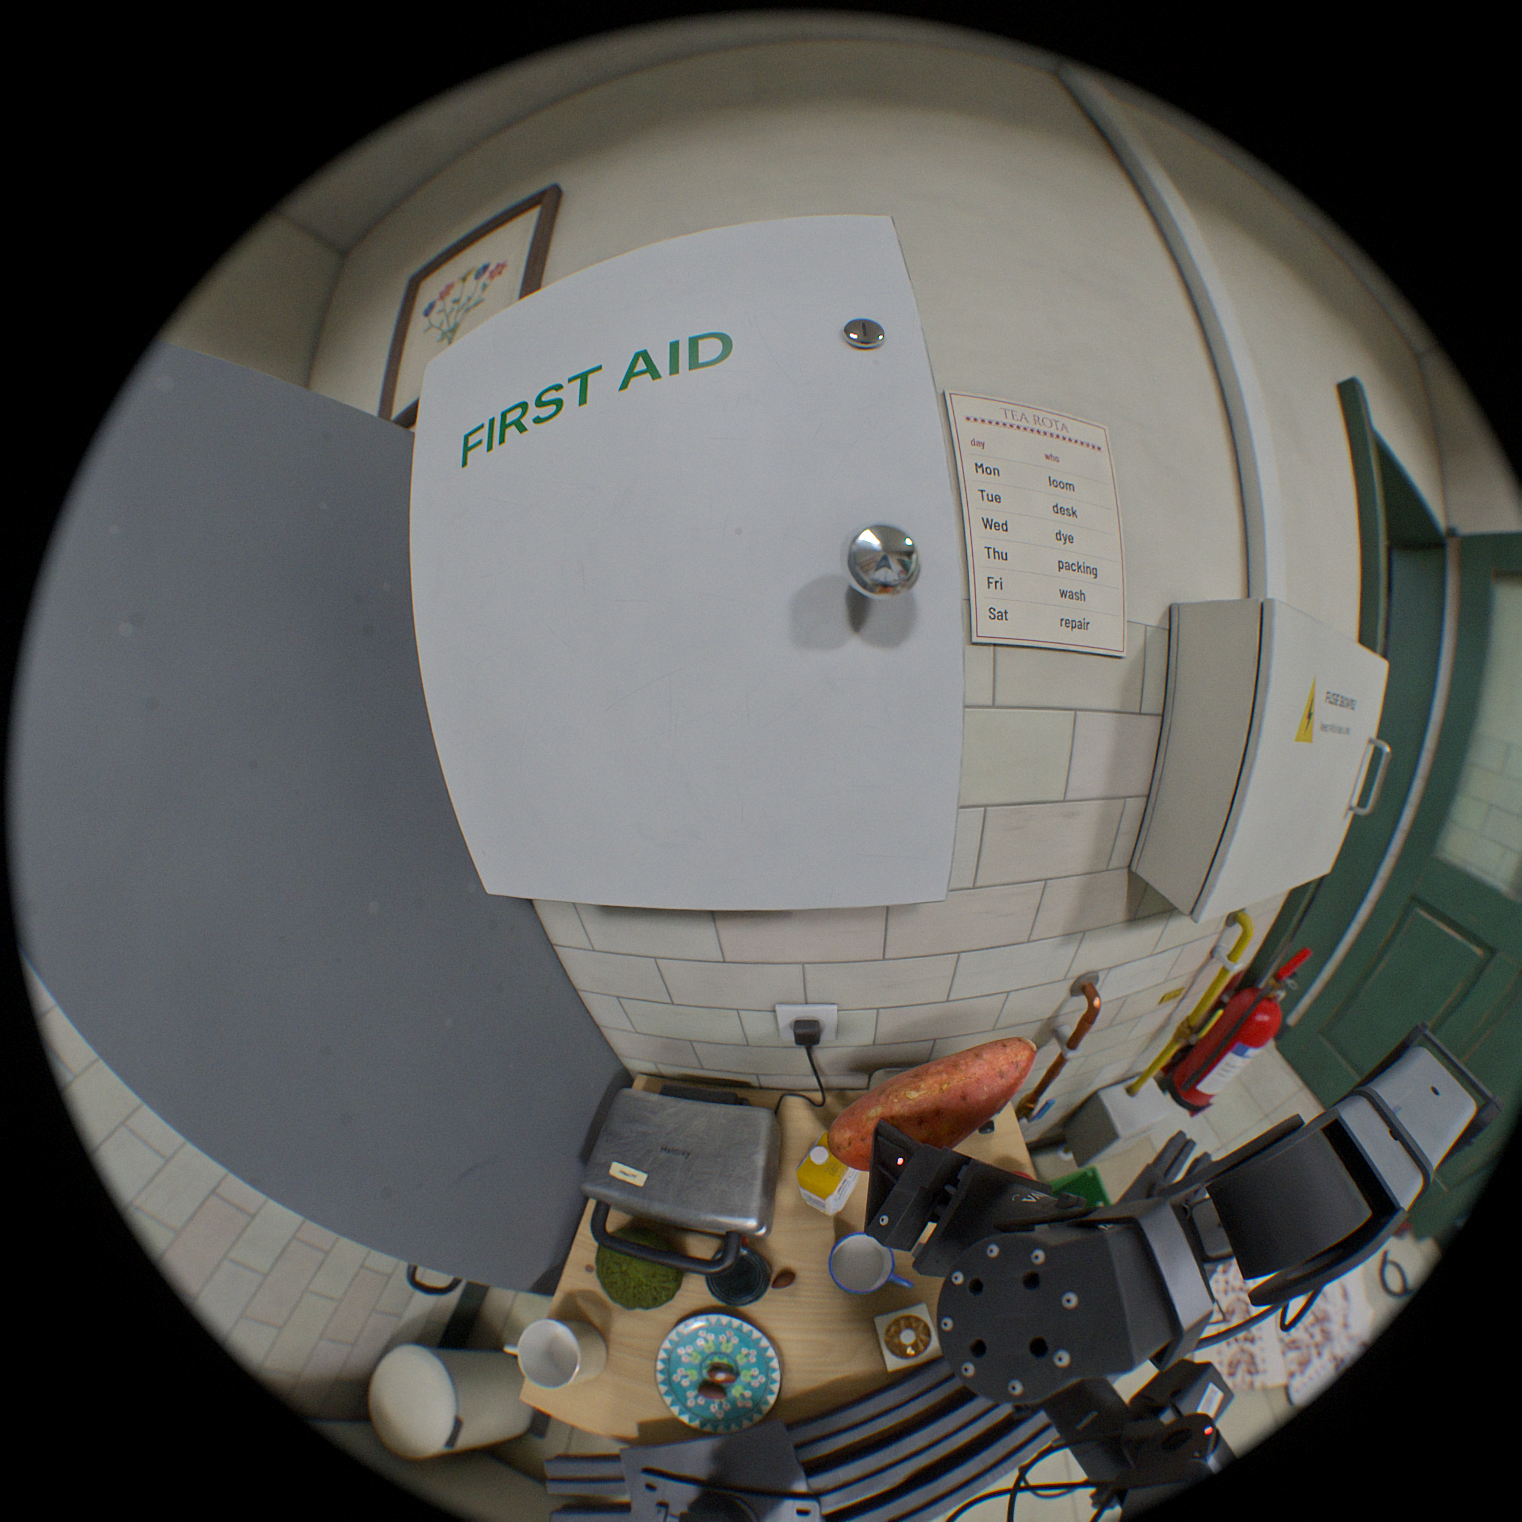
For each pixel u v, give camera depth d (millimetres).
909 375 106
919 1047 494
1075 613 264
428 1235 108
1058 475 215
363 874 192
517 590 155
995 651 291
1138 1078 533
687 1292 217
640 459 130
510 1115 287
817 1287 231
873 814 192
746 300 88
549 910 435
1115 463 199
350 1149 94
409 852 247
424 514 131
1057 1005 457
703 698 176
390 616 205
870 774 185
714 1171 335
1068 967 425
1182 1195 56
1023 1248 55
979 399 195
